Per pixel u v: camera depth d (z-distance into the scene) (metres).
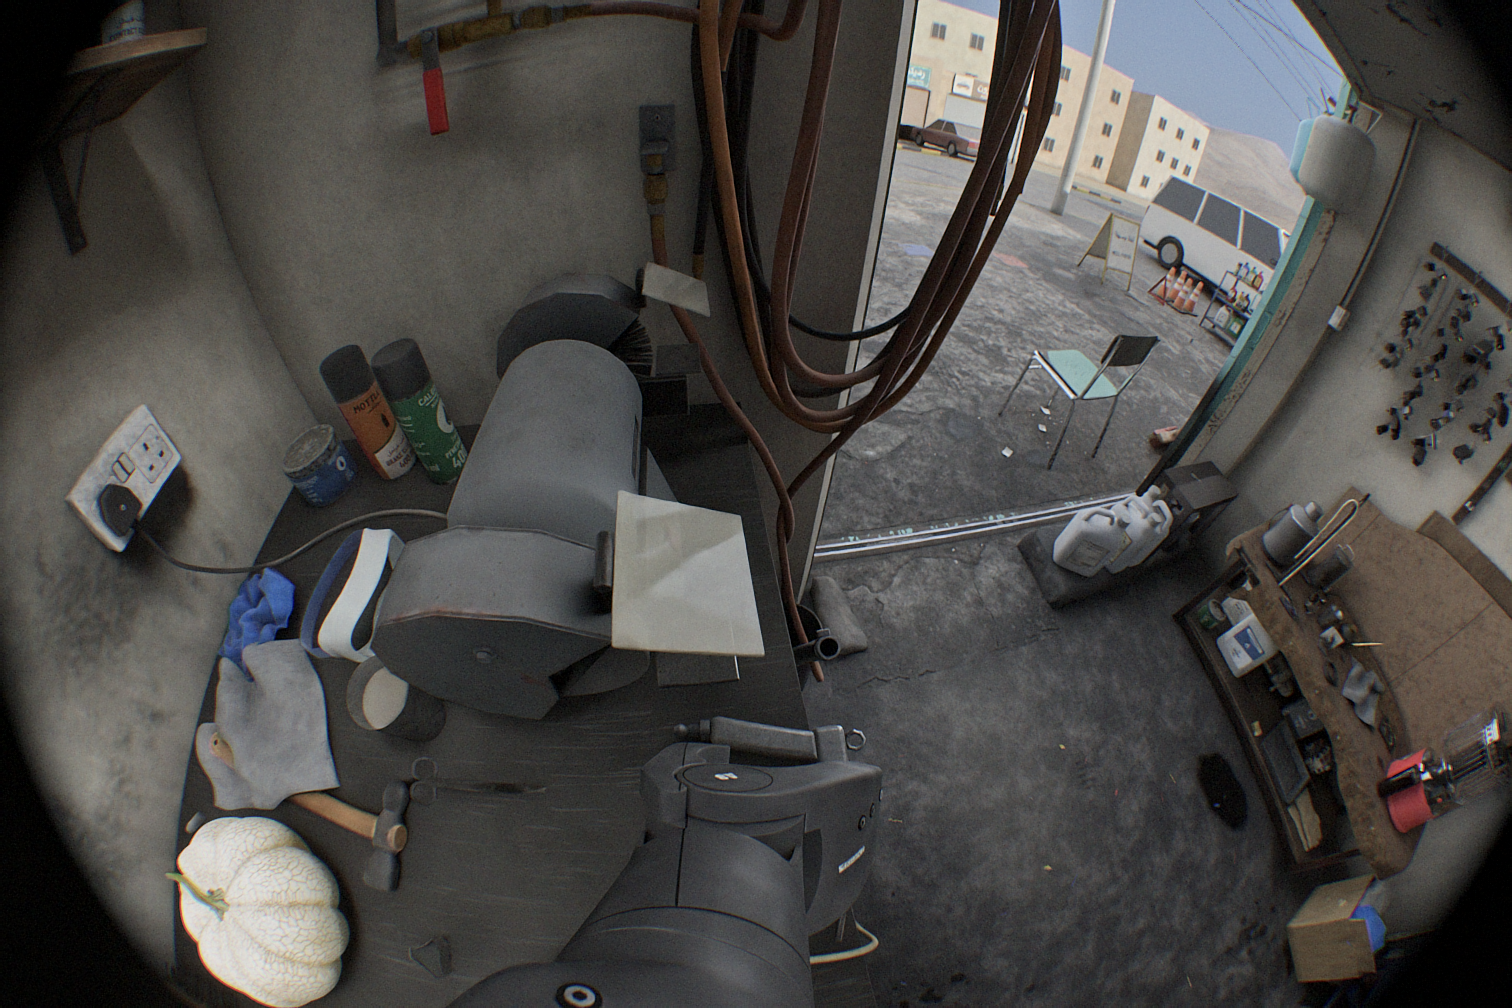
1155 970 0.480
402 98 0.303
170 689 0.179
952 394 2.368
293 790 0.196
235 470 0.358
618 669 0.250
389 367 0.386
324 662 0.316
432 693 0.220
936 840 0.912
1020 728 1.140
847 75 0.405
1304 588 0.937
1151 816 0.865
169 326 0.225
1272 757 0.837
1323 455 0.985
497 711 0.253
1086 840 0.855
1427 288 0.430
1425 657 0.434
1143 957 0.528
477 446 0.271
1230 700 1.058
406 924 0.168
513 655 0.187
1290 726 0.894
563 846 0.259
